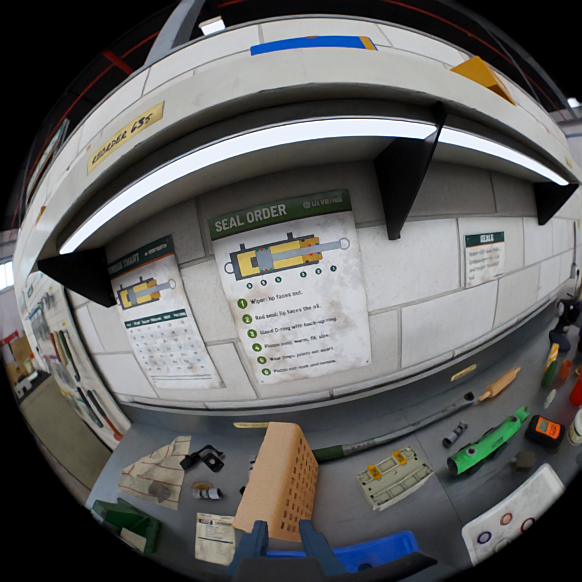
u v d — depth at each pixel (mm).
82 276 260
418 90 94
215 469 335
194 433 457
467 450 218
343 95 133
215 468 334
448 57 235
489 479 158
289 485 189
